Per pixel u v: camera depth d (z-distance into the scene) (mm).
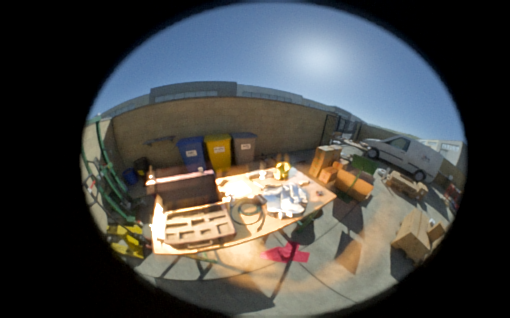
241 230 436
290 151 3924
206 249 290
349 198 1733
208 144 1809
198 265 485
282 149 3681
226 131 2464
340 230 1102
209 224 397
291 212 525
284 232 1127
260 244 938
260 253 819
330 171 2141
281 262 715
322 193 728
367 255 590
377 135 5545
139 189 1180
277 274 557
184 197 455
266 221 508
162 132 1625
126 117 834
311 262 693
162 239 234
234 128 2528
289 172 1016
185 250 243
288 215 528
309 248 888
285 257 760
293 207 574
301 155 3679
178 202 439
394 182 1945
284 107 2881
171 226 329
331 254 762
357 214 1346
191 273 337
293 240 1011
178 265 364
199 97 1702
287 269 623
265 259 746
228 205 583
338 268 539
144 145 1449
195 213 448
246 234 417
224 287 291
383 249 568
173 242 235
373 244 728
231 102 2142
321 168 2294
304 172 2610
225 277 434
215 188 541
